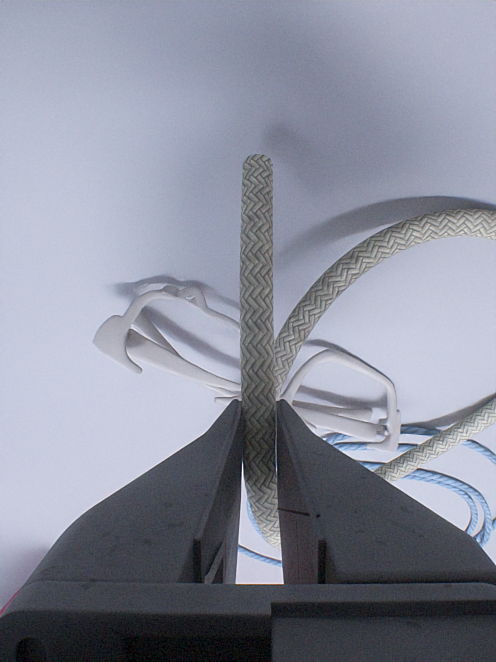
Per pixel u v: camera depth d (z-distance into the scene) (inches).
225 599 2.03
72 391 9.34
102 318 8.04
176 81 5.55
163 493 3.00
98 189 6.51
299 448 3.75
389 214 6.48
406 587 2.09
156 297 7.14
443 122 5.65
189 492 3.02
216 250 7.03
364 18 5.01
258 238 4.94
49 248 7.19
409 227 5.93
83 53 5.40
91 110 5.82
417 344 7.97
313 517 2.74
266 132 5.87
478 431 8.64
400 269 7.04
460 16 4.93
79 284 7.60
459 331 7.73
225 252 7.04
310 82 5.47
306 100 5.60
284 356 6.30
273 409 4.83
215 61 5.38
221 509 3.34
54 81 5.62
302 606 2.01
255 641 2.04
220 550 3.21
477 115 5.57
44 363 8.86
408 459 8.75
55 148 6.17
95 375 8.99
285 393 7.44
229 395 8.04
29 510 12.71
